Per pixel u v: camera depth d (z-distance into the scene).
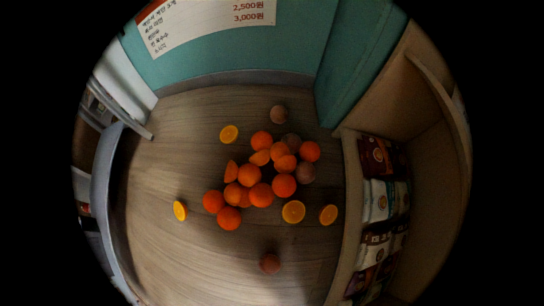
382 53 0.106
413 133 0.261
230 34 0.276
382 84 0.164
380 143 0.298
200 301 0.201
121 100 0.210
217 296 0.234
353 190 0.311
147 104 0.458
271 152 0.383
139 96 0.355
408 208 0.224
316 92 0.500
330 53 0.291
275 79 0.523
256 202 0.316
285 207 0.339
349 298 0.166
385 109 0.234
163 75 0.385
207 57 0.373
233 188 0.334
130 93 0.265
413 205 0.251
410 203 0.227
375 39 0.083
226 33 0.267
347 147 0.355
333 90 0.328
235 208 0.339
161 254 0.268
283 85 0.556
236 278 0.283
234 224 0.297
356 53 0.159
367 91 0.216
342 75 0.254
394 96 0.174
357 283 0.179
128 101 0.273
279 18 0.211
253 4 0.142
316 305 0.223
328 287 0.263
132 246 0.222
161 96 0.535
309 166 0.348
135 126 0.298
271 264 0.257
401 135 0.313
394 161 0.308
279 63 0.437
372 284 0.174
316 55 0.363
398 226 0.219
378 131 0.348
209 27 0.213
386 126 0.303
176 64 0.352
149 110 0.496
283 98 0.522
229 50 0.358
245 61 0.428
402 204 0.240
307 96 0.535
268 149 0.378
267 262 0.264
